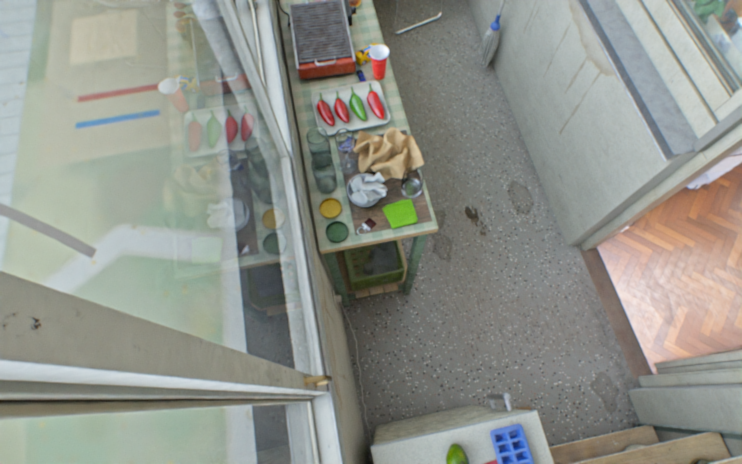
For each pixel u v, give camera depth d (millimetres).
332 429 905
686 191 2289
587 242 2112
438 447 1054
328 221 1281
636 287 2091
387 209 1286
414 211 1285
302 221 1082
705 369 1640
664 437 1718
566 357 1969
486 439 1060
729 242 2175
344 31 1461
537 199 2281
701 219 2226
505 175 2340
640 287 2091
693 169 1404
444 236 2206
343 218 1284
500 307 2062
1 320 130
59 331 153
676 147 1359
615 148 1663
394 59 2665
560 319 2036
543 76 2082
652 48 1472
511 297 2080
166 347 232
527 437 1061
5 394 161
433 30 2754
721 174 2111
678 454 1387
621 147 1628
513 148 2405
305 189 1295
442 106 2523
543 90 2108
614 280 2106
